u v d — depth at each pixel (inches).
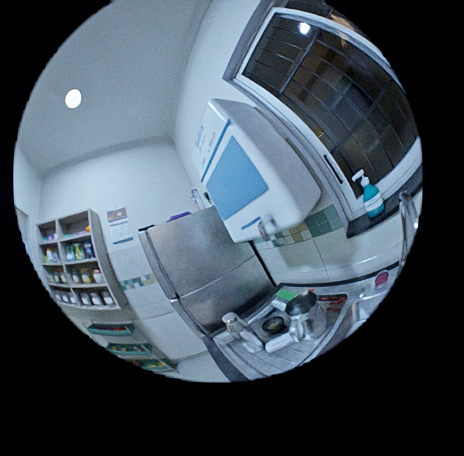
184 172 62.05
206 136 18.90
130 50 21.09
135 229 40.11
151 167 57.04
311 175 13.98
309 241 15.82
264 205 12.33
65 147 29.69
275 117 19.40
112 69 23.14
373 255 5.09
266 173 11.40
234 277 22.53
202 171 23.05
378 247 4.69
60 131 22.43
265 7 7.08
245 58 19.67
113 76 25.86
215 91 27.77
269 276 25.61
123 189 46.18
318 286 12.29
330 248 12.29
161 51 28.17
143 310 22.35
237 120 14.04
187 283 19.16
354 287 5.16
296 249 18.22
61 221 20.82
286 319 9.21
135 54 23.77
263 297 20.59
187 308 15.71
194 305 16.50
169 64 34.98
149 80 36.95
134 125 51.33
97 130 39.23
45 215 16.71
